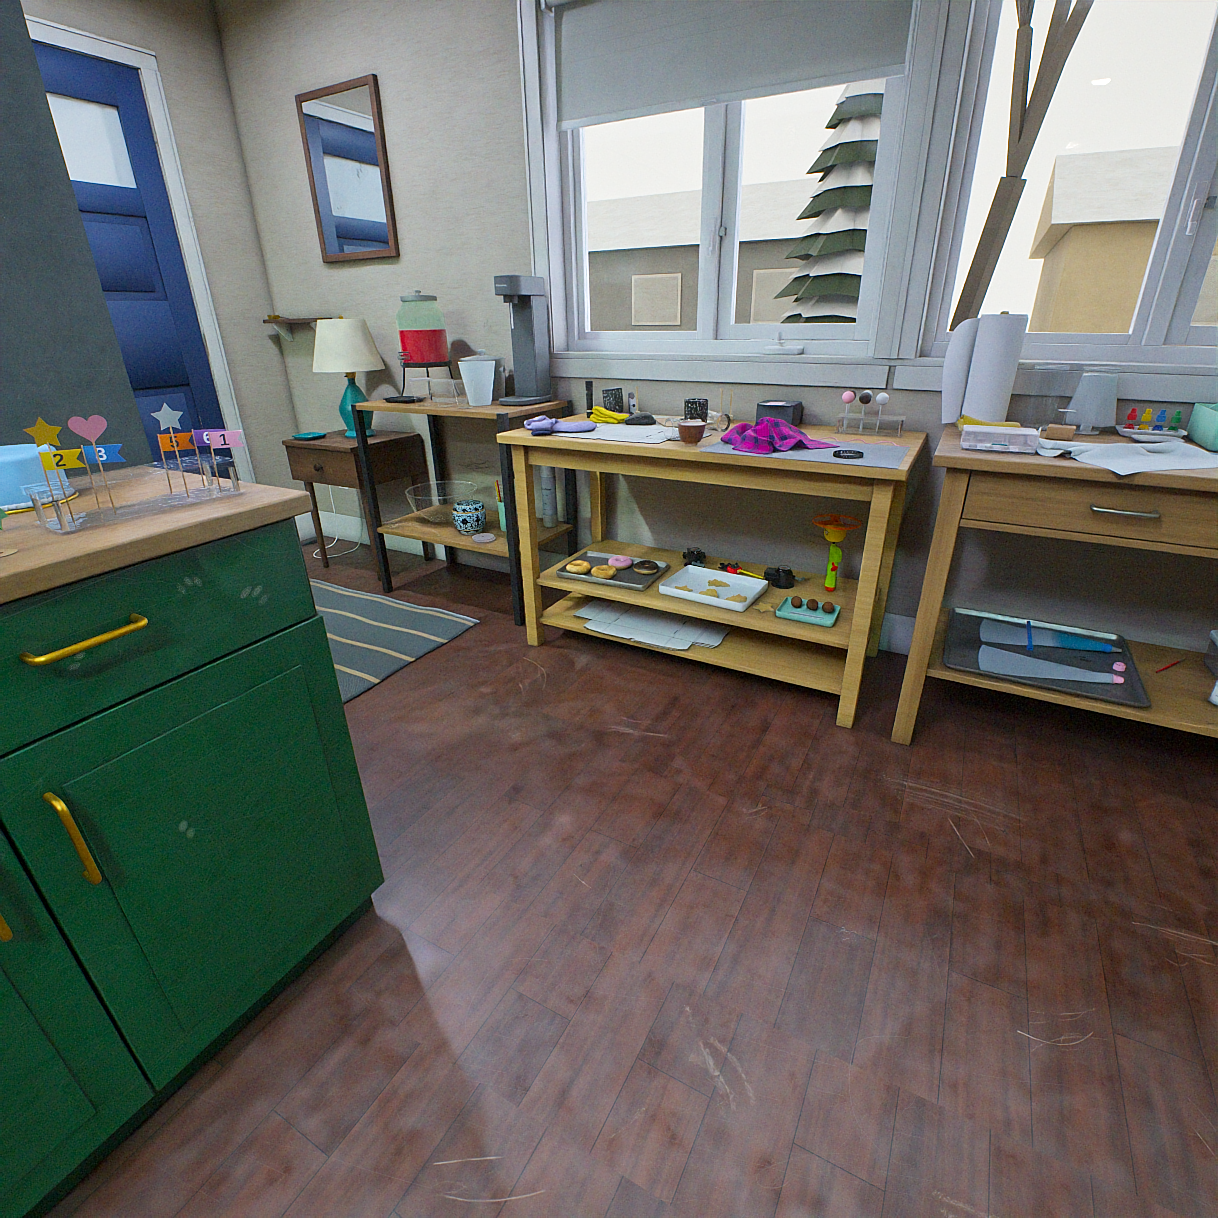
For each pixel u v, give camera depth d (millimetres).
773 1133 903
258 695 906
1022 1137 889
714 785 1598
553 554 2802
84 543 702
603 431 1972
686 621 2209
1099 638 1781
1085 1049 997
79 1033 771
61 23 2178
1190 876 1306
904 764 1662
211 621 829
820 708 1908
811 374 2011
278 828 978
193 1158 876
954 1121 910
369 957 1169
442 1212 822
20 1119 723
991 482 1407
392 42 2271
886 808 1513
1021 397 1778
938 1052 1000
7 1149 716
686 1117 924
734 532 2357
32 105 885
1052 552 1884
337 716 1046
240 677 880
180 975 876
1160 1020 1034
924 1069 977
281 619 920
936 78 1591
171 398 2759
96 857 755
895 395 1930
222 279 2844
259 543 868
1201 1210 802
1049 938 1183
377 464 2721
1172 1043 1000
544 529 2587
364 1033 1040
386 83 2344
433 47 2206
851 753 1708
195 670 825
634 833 1451
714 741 1765
